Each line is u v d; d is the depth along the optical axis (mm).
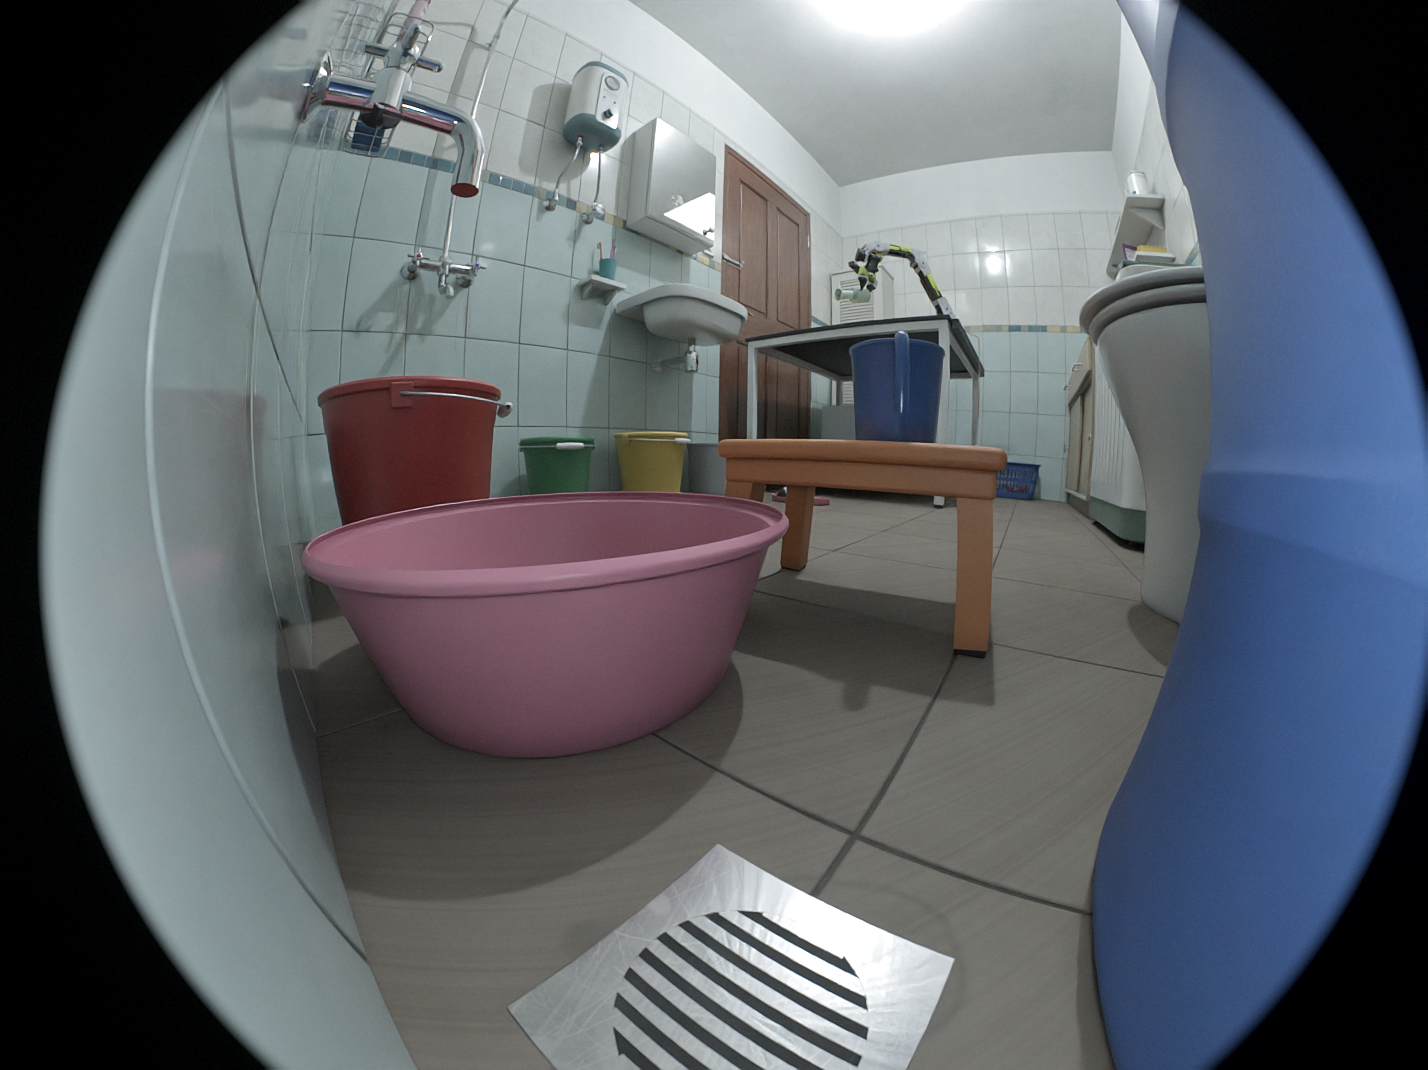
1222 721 69
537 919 127
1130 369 409
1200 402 323
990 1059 67
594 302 1500
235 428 120
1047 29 901
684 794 214
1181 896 58
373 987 70
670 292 1398
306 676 235
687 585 223
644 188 1419
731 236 2055
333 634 358
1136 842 93
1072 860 142
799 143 2416
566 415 1513
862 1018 91
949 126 1957
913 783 217
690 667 261
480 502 460
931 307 2810
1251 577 68
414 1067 51
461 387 486
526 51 888
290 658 191
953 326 1506
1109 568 705
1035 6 788
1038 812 178
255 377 158
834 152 2491
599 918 133
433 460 483
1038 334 2385
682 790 217
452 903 124
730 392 2269
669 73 1427
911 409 426
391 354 962
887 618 480
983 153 2154
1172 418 369
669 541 505
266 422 204
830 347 2120
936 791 209
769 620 477
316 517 868
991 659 366
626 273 1585
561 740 225
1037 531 1153
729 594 263
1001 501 2196
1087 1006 72
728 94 1772
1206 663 86
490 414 572
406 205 845
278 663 154
